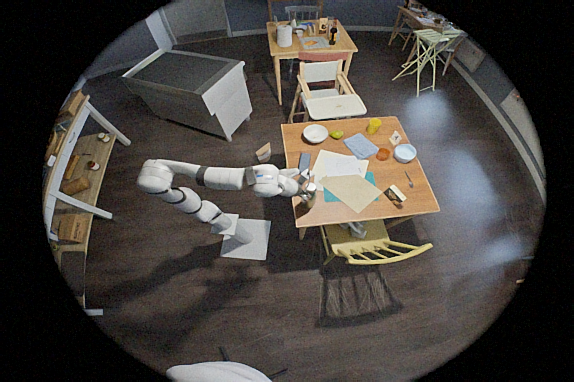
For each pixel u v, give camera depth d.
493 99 2.446
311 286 1.638
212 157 2.187
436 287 1.609
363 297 1.595
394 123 1.427
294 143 1.352
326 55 1.648
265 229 1.832
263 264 1.715
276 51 1.835
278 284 1.646
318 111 1.490
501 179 2.054
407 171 1.255
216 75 1.701
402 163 1.281
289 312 1.553
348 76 2.771
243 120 2.275
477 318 1.470
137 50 2.749
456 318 1.488
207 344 1.442
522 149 2.166
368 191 1.196
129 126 2.417
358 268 1.695
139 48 2.726
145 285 1.628
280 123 2.386
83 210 1.609
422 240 1.787
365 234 1.370
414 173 1.249
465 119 2.437
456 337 1.416
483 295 1.554
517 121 2.084
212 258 1.736
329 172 1.251
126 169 2.137
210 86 1.636
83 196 1.736
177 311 1.545
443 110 2.498
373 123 1.355
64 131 1.413
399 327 1.485
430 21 2.305
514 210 1.892
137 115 2.498
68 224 1.462
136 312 1.527
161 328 1.481
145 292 1.603
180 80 1.683
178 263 1.715
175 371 0.887
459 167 2.119
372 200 1.172
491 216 1.871
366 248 1.263
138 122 2.441
